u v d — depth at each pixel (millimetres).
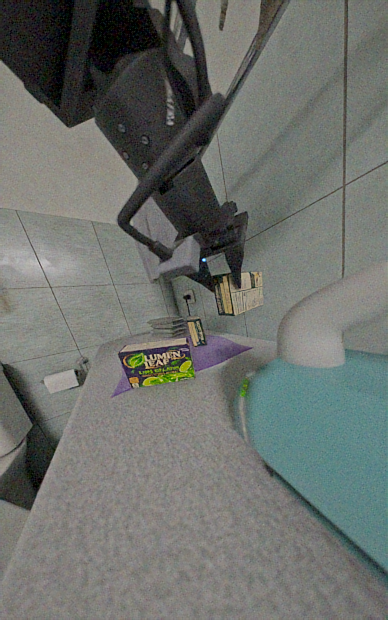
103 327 770
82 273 706
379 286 55
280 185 302
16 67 82
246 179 355
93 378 242
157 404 157
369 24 178
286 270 342
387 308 58
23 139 576
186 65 106
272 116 279
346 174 227
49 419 693
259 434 82
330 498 57
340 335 80
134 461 100
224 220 151
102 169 709
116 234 762
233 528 66
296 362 89
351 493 51
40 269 633
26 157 584
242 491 78
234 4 276
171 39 107
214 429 118
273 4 128
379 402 55
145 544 64
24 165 584
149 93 85
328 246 270
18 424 567
